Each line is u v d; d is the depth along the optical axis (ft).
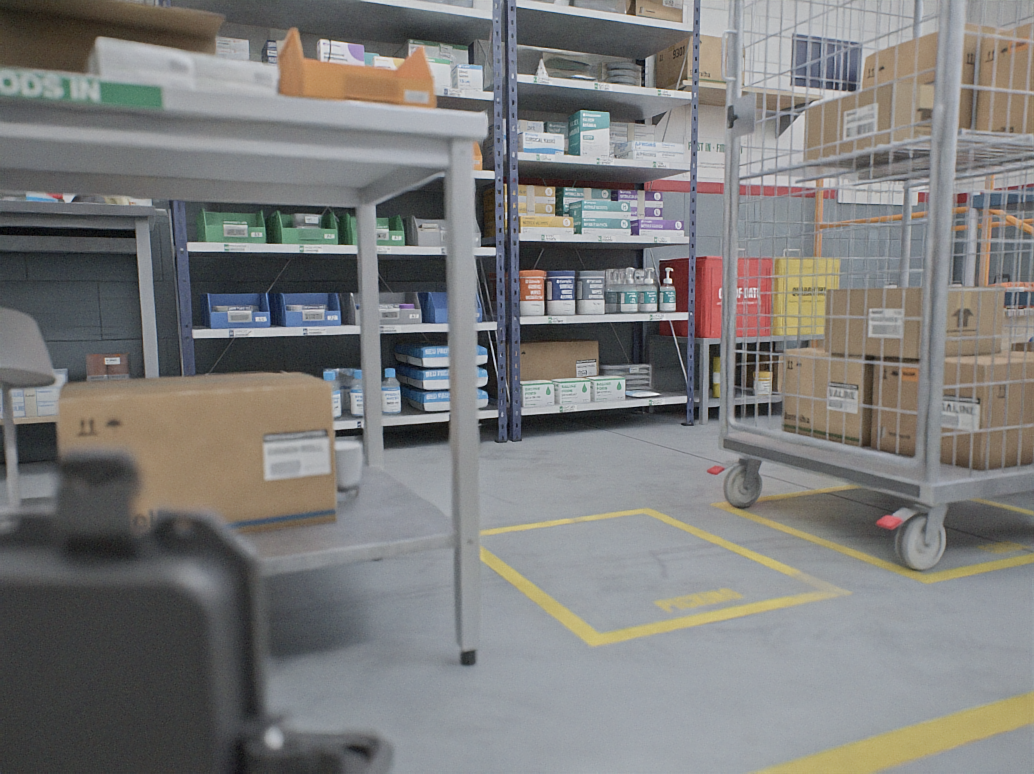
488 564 6.098
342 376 11.734
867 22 15.029
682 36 11.943
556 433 11.860
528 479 8.908
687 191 13.821
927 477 5.659
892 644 4.681
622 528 7.004
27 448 10.237
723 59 7.145
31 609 1.686
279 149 3.793
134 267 10.515
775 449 7.001
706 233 14.063
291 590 5.626
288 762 1.717
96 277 10.355
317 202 5.798
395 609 5.254
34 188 5.107
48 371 4.505
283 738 2.937
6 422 4.726
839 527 6.986
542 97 11.587
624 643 4.705
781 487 8.429
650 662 4.462
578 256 13.099
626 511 7.542
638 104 12.096
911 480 5.780
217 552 1.749
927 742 3.676
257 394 4.331
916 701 4.040
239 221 9.524
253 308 10.124
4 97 3.283
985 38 6.833
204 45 4.529
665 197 13.655
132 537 1.691
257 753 1.718
